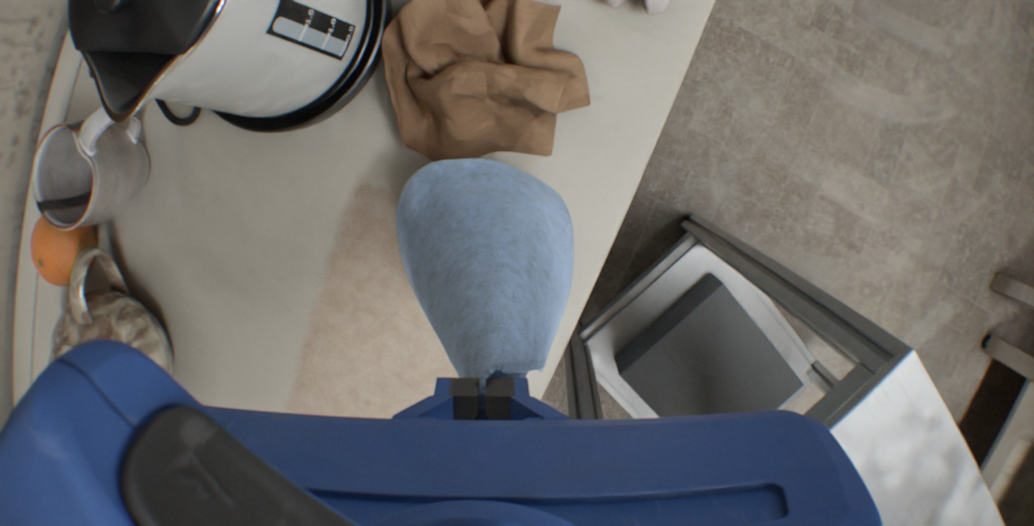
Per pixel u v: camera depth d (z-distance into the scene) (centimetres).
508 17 42.8
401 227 39.2
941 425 49.0
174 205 49.5
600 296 143.1
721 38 131.2
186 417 5.5
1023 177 134.6
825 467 14.3
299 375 52.3
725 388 120.5
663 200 138.6
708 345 118.8
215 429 5.8
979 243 138.7
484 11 42.6
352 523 6.4
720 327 118.1
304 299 51.0
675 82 47.0
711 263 125.9
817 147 135.4
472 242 31.0
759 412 17.5
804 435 15.9
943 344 144.4
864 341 55.7
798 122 134.4
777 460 14.9
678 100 134.2
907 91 131.8
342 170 48.8
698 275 126.5
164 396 5.6
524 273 28.9
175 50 26.0
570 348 128.0
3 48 38.8
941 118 132.7
